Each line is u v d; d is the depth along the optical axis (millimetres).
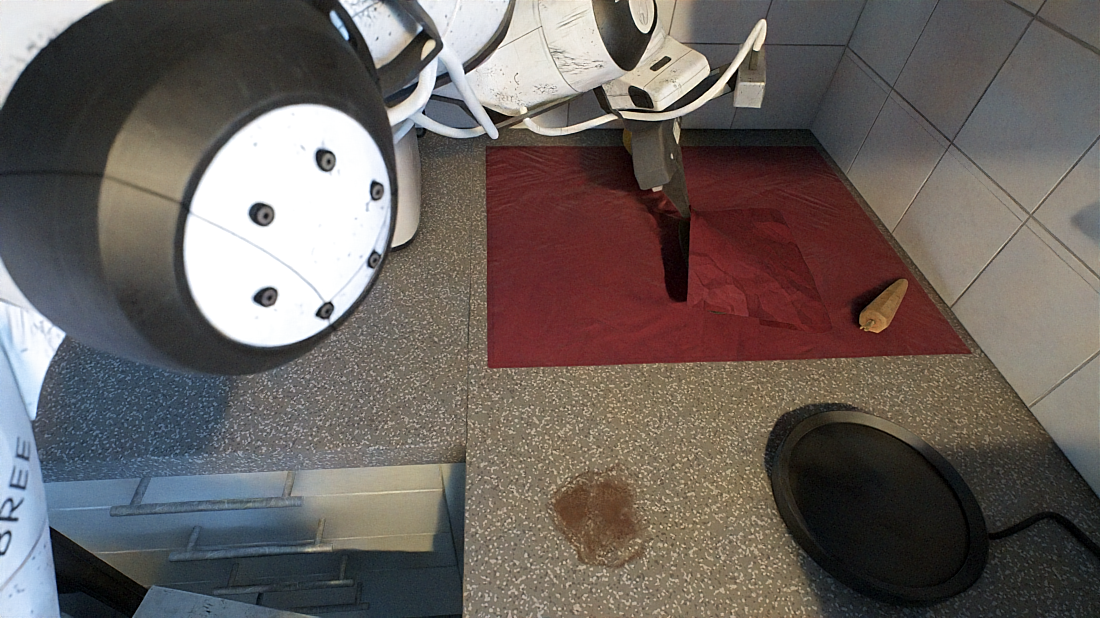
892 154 812
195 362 142
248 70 128
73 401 567
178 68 119
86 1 132
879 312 662
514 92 488
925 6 747
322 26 154
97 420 554
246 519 735
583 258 751
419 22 212
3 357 170
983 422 601
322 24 156
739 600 467
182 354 138
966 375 644
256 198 130
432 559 894
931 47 738
